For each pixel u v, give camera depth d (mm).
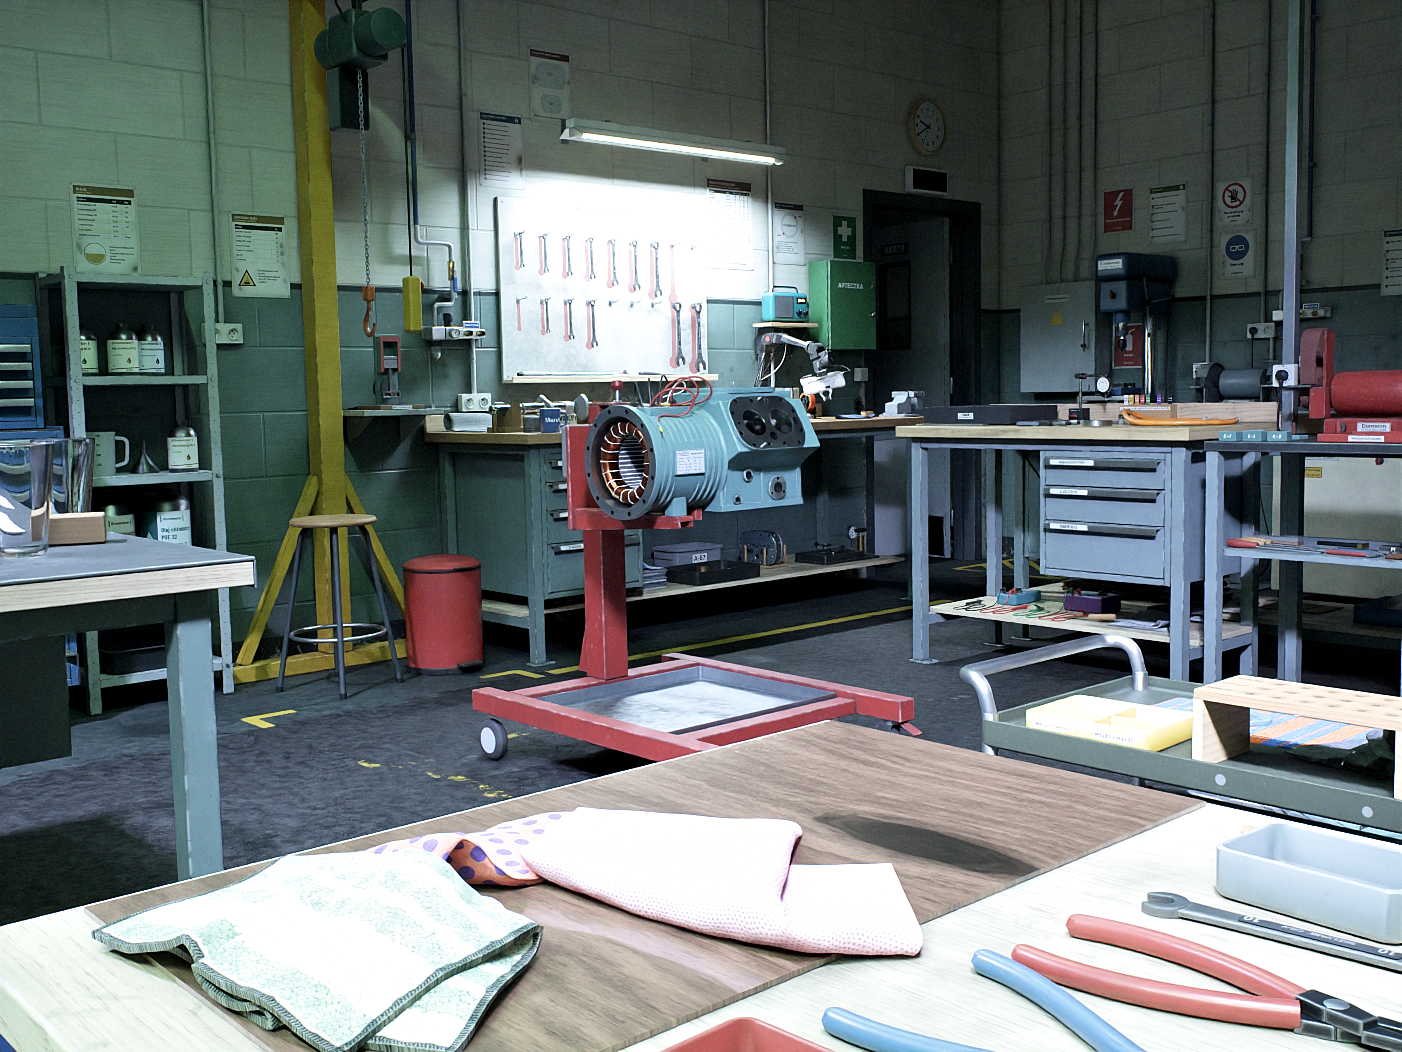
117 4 4966
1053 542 4885
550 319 6258
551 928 647
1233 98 7293
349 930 575
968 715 4486
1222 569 4421
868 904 662
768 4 7037
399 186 5744
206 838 1809
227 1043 545
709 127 6848
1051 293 8025
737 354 7051
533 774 3896
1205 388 7129
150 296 5097
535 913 666
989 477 5632
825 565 6772
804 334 7211
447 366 5939
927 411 5386
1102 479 4722
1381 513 6227
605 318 6462
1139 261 7308
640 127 6118
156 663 4899
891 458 8193
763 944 616
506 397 6145
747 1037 501
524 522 5523
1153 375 7580
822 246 7420
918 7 7832
